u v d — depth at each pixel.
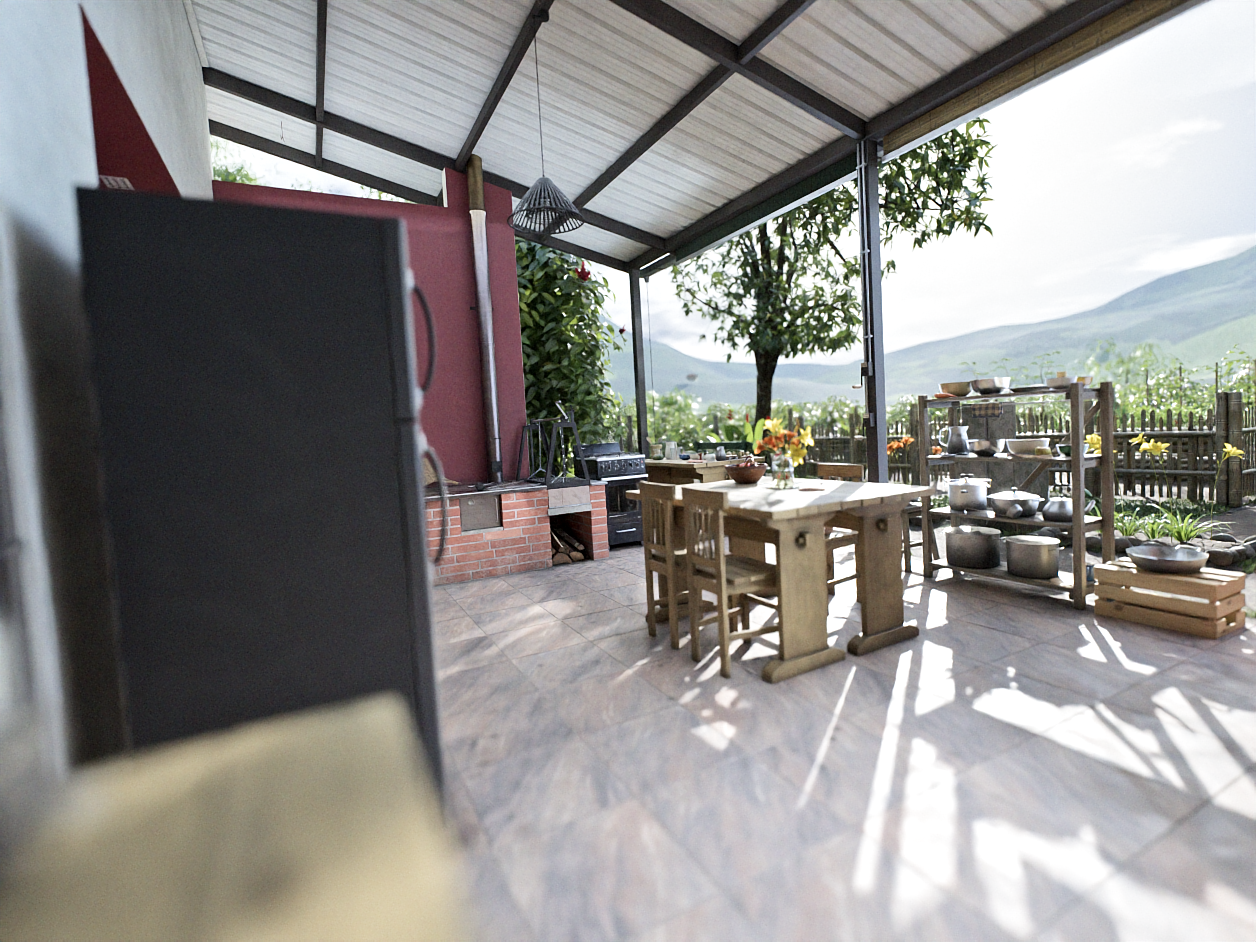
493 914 1.443
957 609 3.462
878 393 4.319
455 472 5.597
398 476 1.604
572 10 3.620
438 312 5.495
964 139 7.665
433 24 3.901
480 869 1.595
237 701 1.445
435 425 5.505
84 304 1.302
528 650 3.190
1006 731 2.130
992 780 1.854
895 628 3.000
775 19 3.397
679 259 6.614
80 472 1.573
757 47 3.561
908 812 1.727
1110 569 3.187
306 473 1.503
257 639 1.462
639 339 7.379
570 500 5.168
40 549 1.313
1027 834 1.612
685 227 6.326
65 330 1.553
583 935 1.369
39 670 1.297
